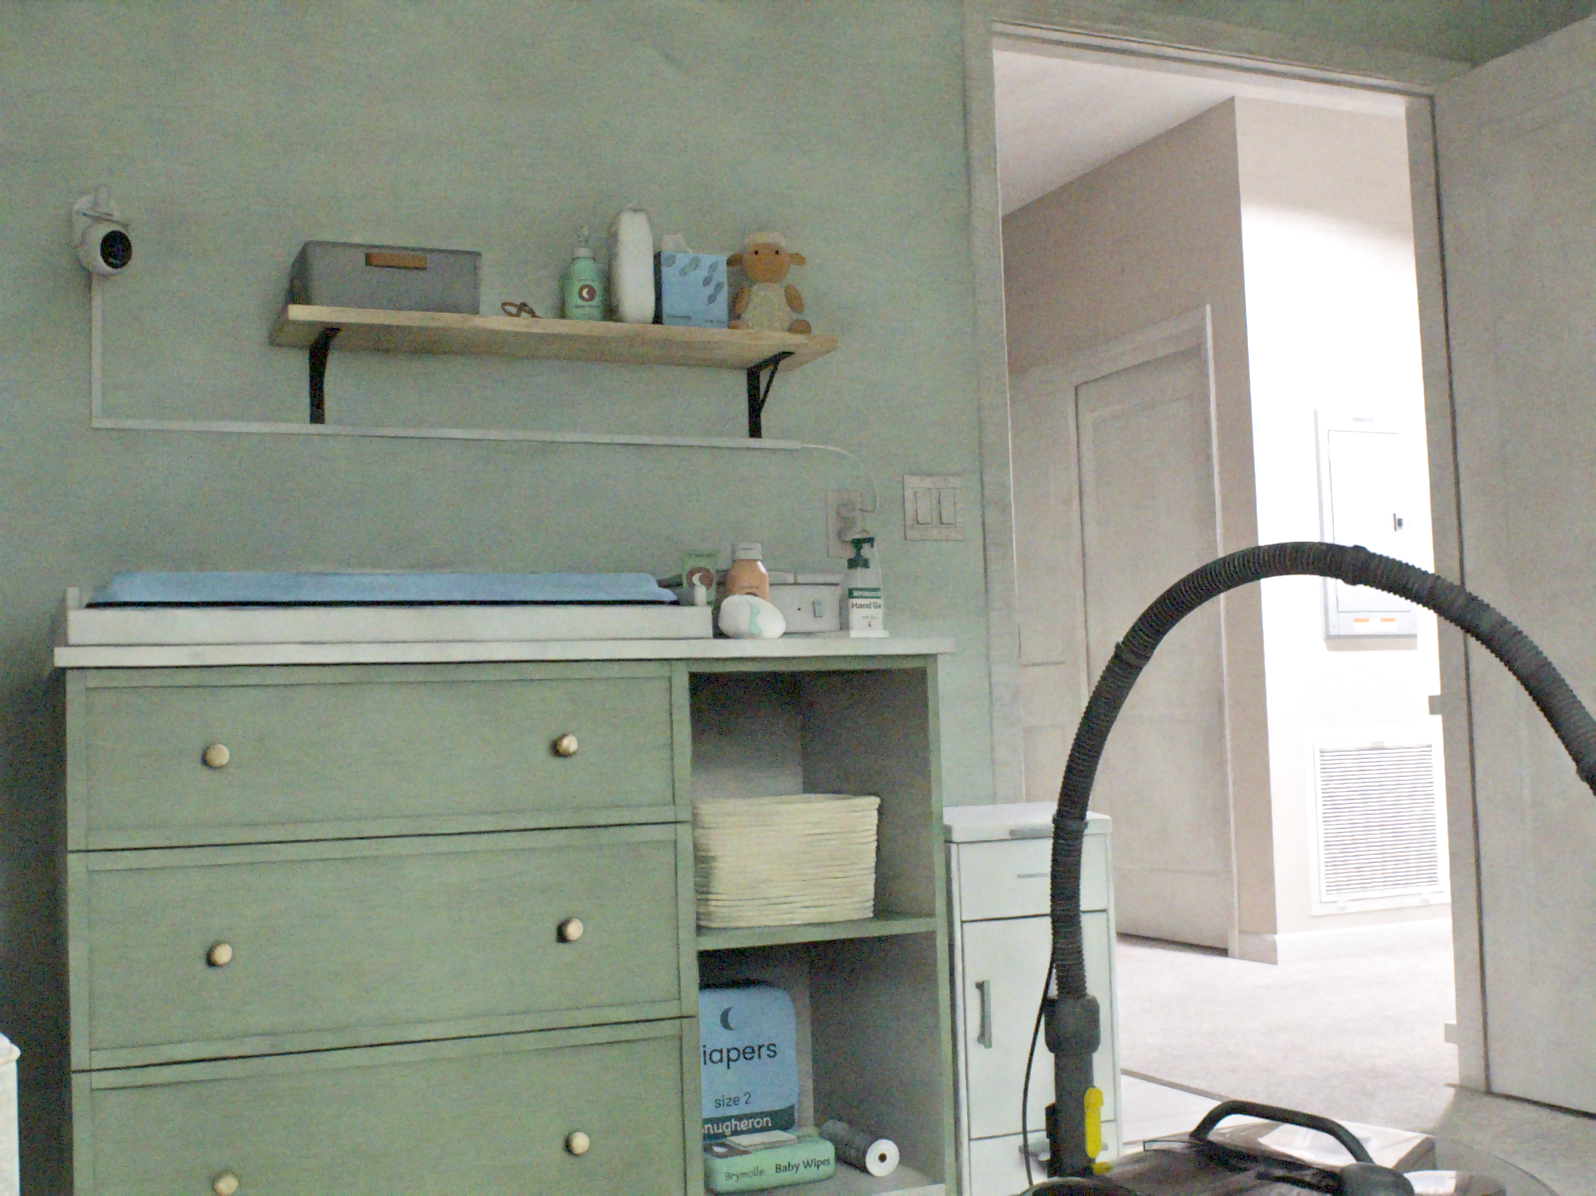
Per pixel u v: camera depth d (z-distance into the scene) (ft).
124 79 9.011
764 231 9.930
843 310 10.477
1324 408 19.363
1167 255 20.459
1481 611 5.093
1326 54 11.955
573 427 9.795
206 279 9.100
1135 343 20.979
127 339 8.930
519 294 9.732
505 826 7.820
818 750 9.874
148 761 7.294
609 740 8.054
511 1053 7.780
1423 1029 14.582
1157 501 20.973
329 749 7.578
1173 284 20.359
